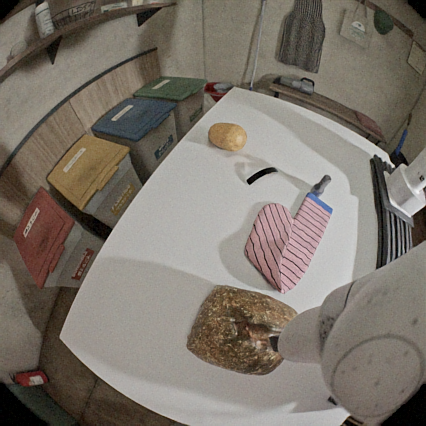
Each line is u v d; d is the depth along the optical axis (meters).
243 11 0.862
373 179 0.403
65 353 0.559
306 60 1.042
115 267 0.296
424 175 0.196
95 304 0.253
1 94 0.181
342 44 0.733
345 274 0.278
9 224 0.416
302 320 0.110
